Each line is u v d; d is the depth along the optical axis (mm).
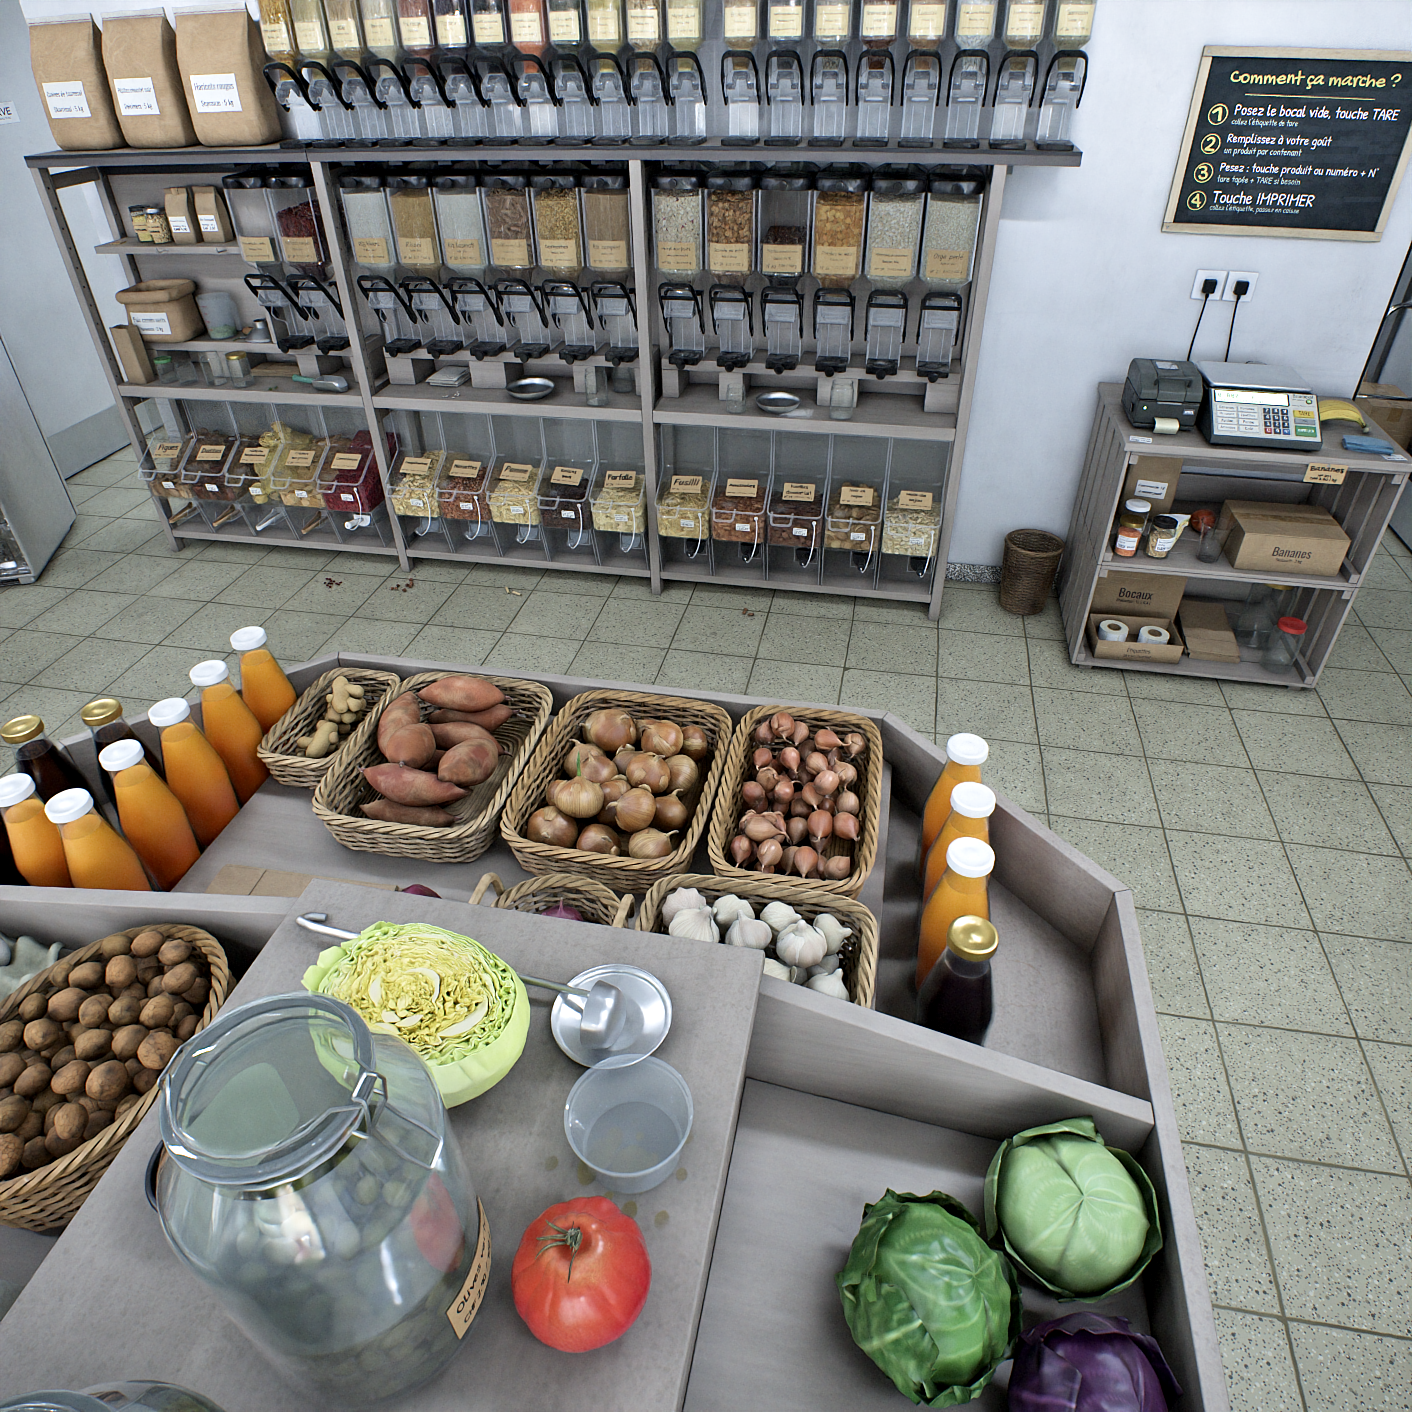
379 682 1595
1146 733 2774
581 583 3559
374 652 3198
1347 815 2476
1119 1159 905
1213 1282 1564
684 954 927
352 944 842
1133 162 2639
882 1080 968
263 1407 620
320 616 3398
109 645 3266
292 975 912
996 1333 757
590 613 3380
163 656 3202
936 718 2850
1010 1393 750
